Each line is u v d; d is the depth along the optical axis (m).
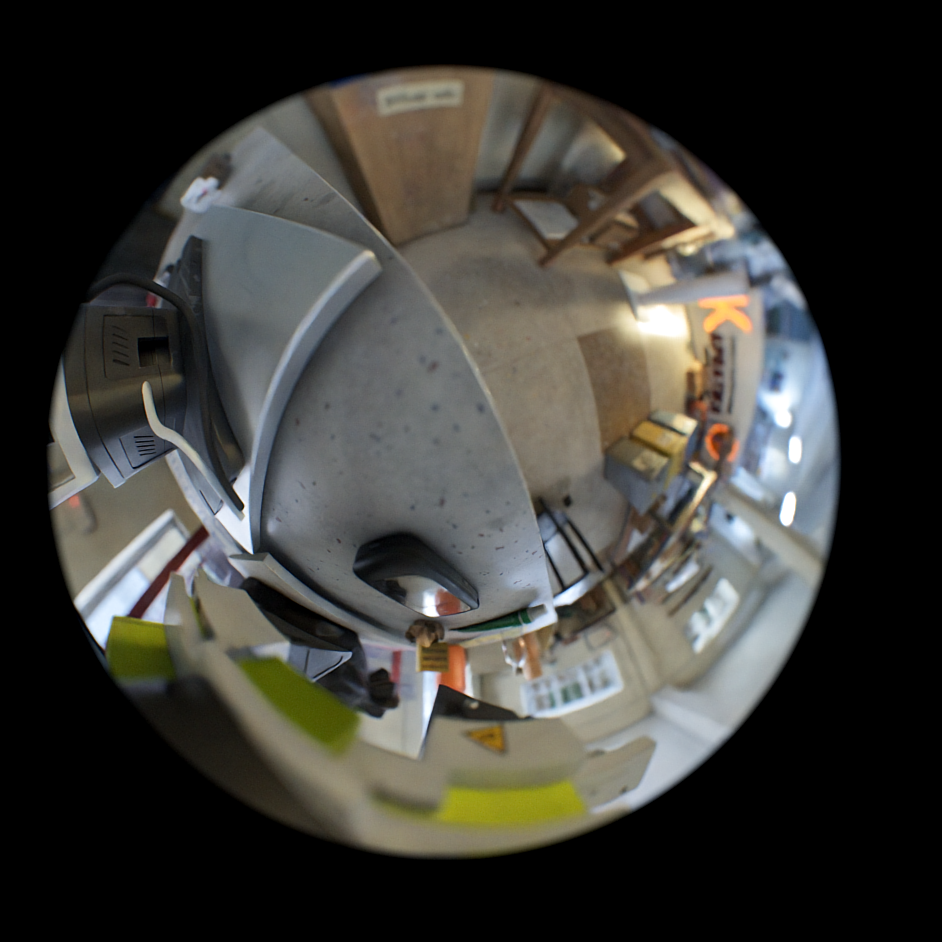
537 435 0.896
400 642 0.185
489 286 0.564
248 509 0.068
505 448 0.074
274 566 0.094
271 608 0.094
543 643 0.571
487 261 0.490
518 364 0.740
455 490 0.082
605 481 1.058
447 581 0.089
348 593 0.137
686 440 0.425
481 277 0.541
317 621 0.124
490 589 0.129
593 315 0.565
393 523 0.090
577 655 1.283
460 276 0.541
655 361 0.601
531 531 0.097
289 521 0.093
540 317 0.622
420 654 0.221
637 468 0.654
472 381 0.062
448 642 0.263
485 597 0.137
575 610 1.910
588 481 1.046
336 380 0.059
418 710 0.626
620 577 1.109
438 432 0.070
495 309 0.621
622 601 1.510
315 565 0.116
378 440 0.071
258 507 0.080
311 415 0.065
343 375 0.059
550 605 0.182
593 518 1.232
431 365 0.059
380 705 0.089
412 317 0.051
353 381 0.060
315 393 0.061
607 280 0.410
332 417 0.066
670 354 0.523
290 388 0.054
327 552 0.105
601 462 0.982
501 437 0.072
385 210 0.181
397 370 0.060
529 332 0.665
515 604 0.156
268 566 0.088
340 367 0.057
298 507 0.087
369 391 0.062
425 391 0.064
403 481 0.079
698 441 0.639
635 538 1.090
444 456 0.075
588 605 1.783
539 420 0.860
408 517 0.089
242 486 0.060
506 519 0.091
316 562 0.113
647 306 0.374
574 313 0.583
